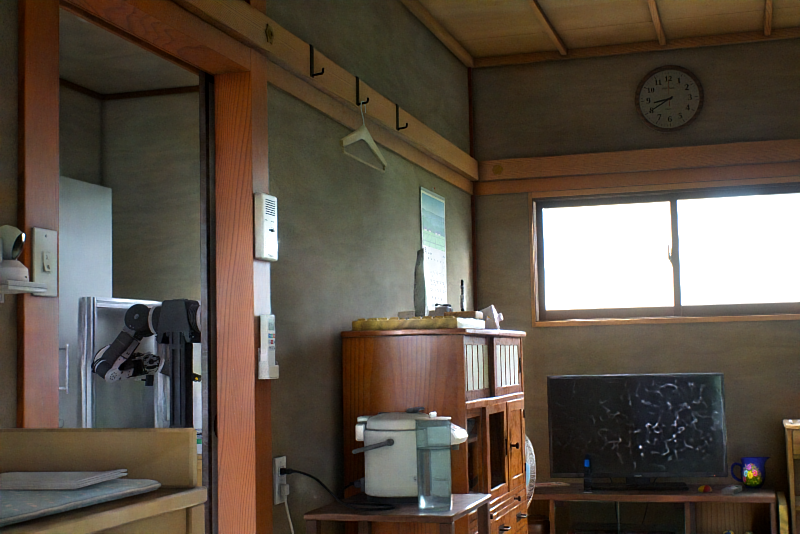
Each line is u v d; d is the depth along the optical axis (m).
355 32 3.806
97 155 5.852
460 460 3.334
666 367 5.026
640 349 5.063
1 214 1.954
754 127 4.986
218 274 2.929
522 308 5.227
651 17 4.747
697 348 4.993
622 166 5.094
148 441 1.457
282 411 3.082
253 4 2.974
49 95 2.078
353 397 3.440
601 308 5.173
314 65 3.299
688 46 5.059
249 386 2.884
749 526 4.811
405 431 3.117
